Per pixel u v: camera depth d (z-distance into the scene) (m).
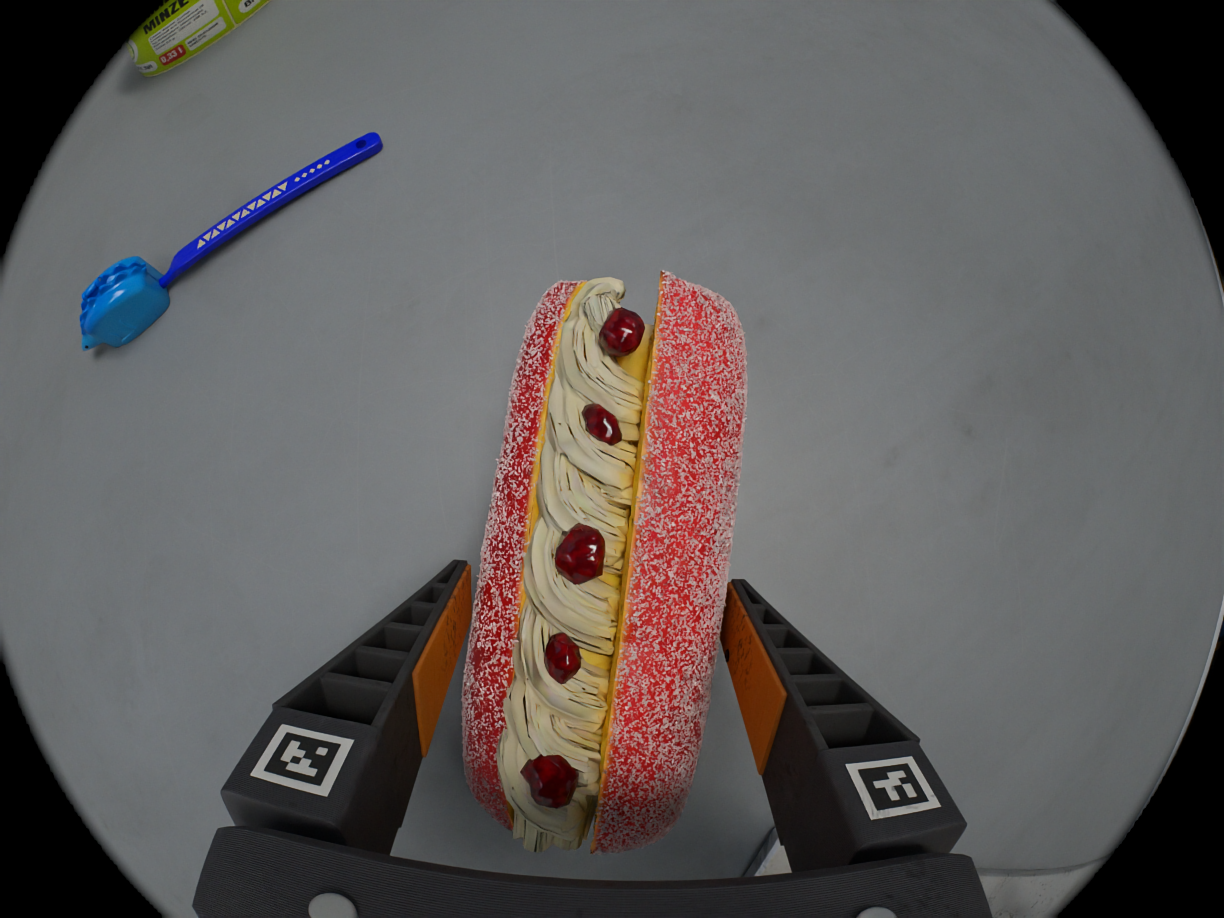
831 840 0.075
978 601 0.196
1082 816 0.179
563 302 0.158
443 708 0.183
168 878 0.158
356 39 0.228
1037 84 0.249
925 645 0.193
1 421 0.188
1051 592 0.197
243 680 0.181
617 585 0.148
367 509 0.193
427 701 0.111
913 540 0.199
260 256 0.206
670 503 0.141
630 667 0.134
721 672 0.189
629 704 0.133
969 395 0.209
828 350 0.208
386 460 0.196
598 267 0.210
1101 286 0.224
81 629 0.177
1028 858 0.176
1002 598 0.196
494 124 0.219
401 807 0.092
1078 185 0.235
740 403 0.157
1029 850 0.177
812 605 0.194
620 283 0.151
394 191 0.213
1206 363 0.225
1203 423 0.217
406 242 0.209
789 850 0.089
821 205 0.219
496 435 0.199
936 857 0.057
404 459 0.196
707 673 0.147
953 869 0.054
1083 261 0.225
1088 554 0.201
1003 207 0.226
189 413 0.195
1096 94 0.261
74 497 0.187
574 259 0.210
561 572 0.138
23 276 0.203
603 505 0.144
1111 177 0.241
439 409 0.199
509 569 0.148
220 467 0.193
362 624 0.187
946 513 0.201
